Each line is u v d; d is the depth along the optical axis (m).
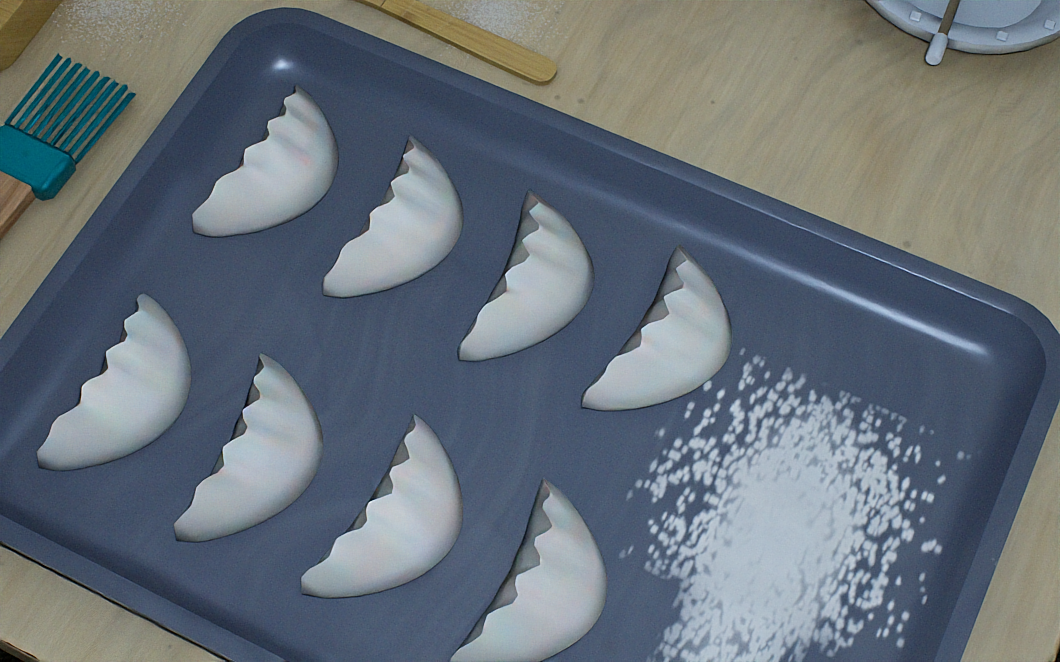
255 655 0.482
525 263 0.529
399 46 0.590
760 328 0.554
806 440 0.531
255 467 0.501
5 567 0.517
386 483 0.498
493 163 0.587
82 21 0.622
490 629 0.479
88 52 0.615
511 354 0.550
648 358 0.519
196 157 0.584
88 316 0.554
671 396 0.527
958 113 0.598
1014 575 0.513
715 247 0.568
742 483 0.526
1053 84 0.604
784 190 0.582
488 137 0.588
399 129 0.594
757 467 0.526
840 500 0.521
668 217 0.572
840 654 0.499
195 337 0.554
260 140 0.592
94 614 0.509
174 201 0.577
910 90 0.603
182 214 0.577
